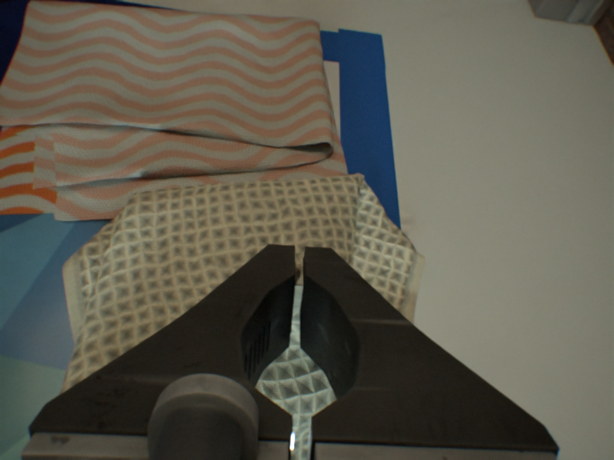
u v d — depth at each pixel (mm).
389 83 321
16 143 246
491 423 77
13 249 216
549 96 341
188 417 61
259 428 73
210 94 277
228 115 268
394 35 351
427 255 250
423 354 94
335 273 127
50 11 290
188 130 256
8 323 199
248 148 262
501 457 72
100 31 289
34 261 215
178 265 201
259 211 220
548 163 303
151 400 76
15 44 286
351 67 323
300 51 299
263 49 304
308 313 127
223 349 91
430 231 259
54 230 224
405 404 80
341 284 121
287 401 157
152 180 245
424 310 233
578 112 336
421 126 303
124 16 296
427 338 100
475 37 366
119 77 273
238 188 226
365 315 107
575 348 234
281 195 226
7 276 209
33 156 244
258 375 119
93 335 182
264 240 214
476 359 223
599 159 312
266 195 225
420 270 237
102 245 213
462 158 293
